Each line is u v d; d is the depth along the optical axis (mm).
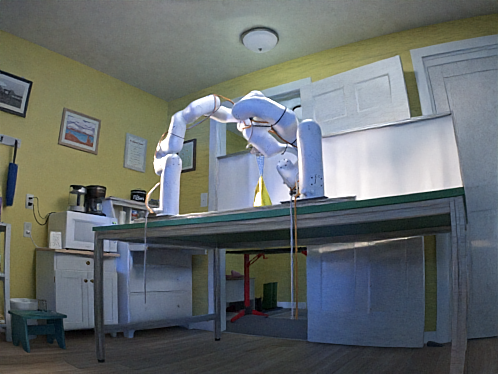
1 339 1914
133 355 2108
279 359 2137
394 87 2450
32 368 1495
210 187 3439
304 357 2160
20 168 2484
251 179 2872
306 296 4847
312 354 2228
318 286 2638
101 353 1857
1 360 1486
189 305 3281
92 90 3160
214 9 2475
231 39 2874
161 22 2592
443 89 2403
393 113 2436
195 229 1581
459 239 985
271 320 3830
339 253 2574
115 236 1889
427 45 2500
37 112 2649
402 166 2228
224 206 2977
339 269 2552
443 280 2184
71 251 2402
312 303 2646
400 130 2270
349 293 2465
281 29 2735
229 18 2590
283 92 3163
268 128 1622
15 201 2419
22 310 1996
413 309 2128
